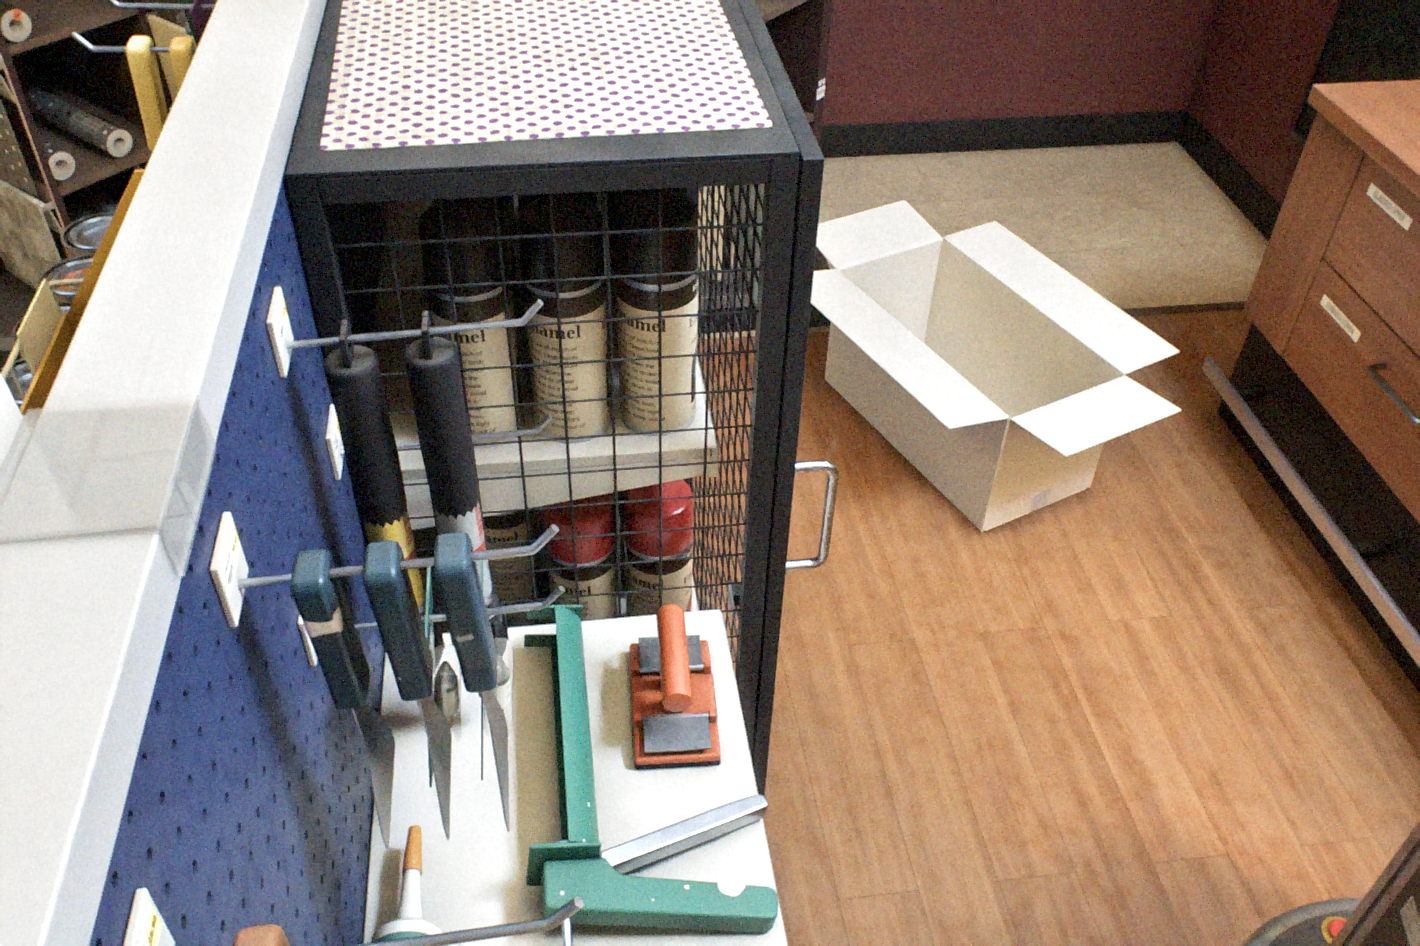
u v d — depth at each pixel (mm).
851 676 2213
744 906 881
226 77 824
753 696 1230
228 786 581
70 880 390
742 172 843
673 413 1030
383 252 1253
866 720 2140
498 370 982
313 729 775
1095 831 1983
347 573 612
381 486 824
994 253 2737
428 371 767
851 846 1953
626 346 995
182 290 631
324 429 884
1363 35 2927
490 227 909
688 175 839
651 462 1035
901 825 1984
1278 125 3319
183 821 513
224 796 573
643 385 1009
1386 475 2206
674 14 1015
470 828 953
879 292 2792
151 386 571
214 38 873
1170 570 2430
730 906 880
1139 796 2035
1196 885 1915
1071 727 2138
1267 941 1573
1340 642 2298
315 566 606
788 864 1927
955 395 2328
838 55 3509
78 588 475
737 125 864
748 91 907
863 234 2769
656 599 1174
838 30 3460
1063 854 1951
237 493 636
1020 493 2481
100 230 1433
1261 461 2651
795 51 2873
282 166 792
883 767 2067
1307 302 2399
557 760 998
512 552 618
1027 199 3545
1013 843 1964
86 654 451
